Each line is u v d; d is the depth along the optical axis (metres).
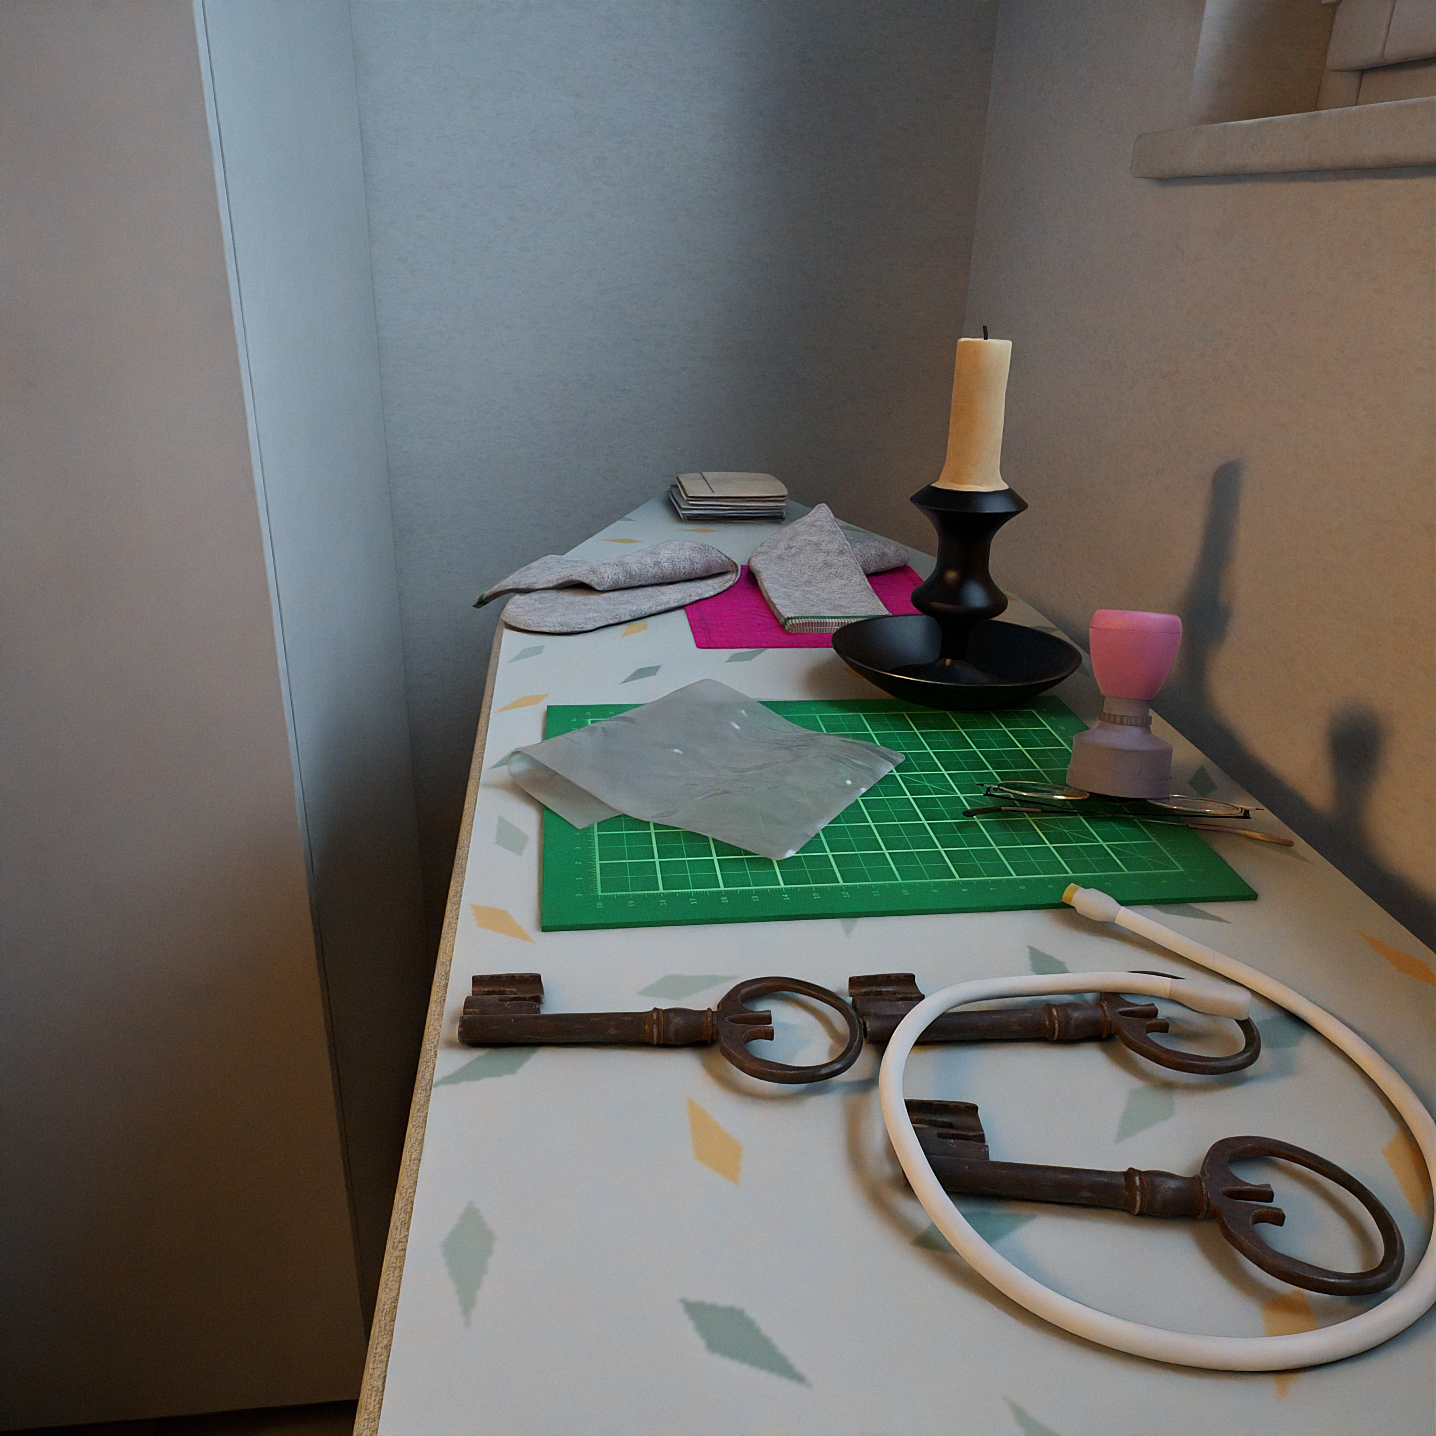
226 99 0.712
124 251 0.702
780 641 0.768
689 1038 0.390
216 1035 0.933
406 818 1.389
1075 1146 0.358
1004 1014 0.399
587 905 0.467
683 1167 0.345
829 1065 0.372
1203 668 0.829
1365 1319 0.296
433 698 1.425
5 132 0.671
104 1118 0.952
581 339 1.279
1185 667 0.854
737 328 1.294
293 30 0.890
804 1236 0.323
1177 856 0.519
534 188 1.213
